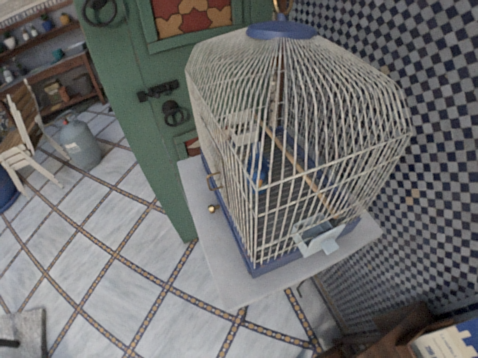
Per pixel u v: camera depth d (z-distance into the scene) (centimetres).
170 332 96.7
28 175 188.6
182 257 127.9
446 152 30.5
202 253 129.4
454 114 26.9
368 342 56.8
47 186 174.9
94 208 155.4
